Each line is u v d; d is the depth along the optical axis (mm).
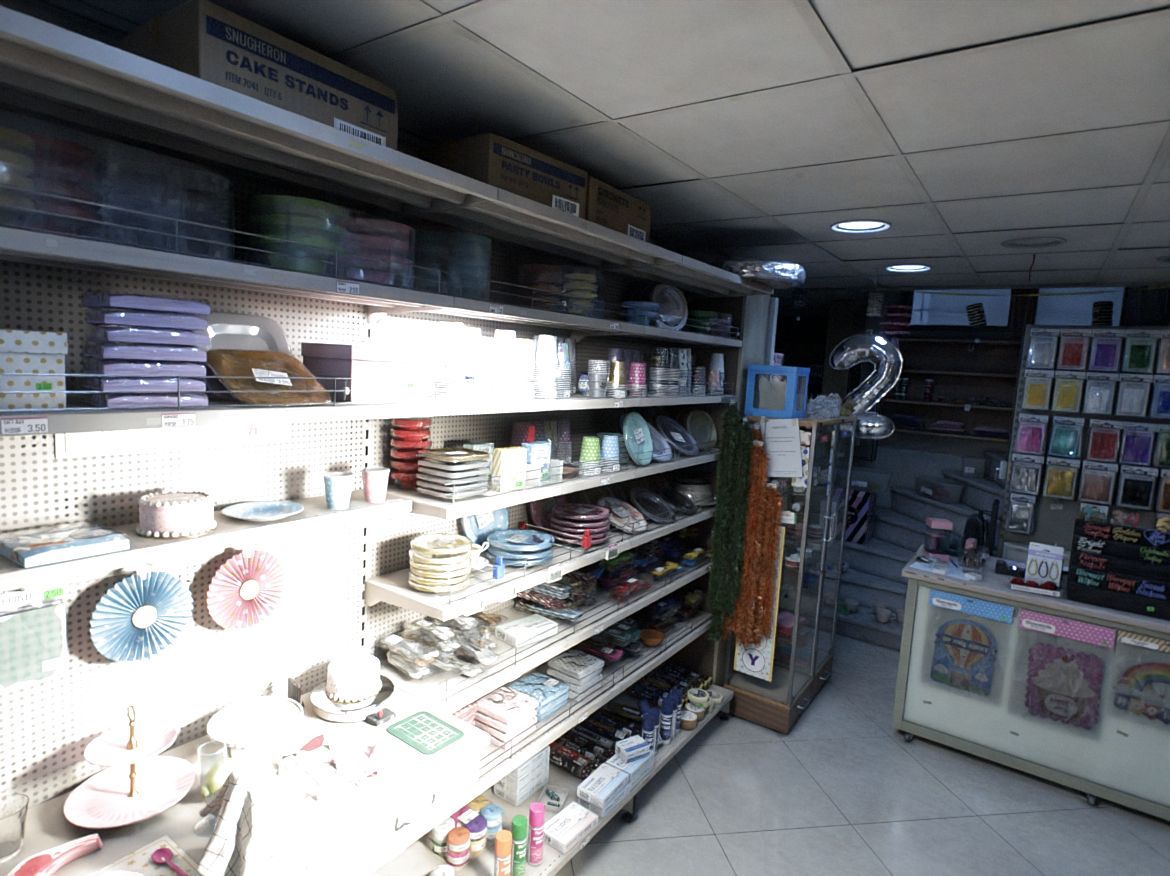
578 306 2187
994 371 5185
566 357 2267
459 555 1940
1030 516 4064
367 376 1572
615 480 2462
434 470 1859
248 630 1714
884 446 5686
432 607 1824
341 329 1841
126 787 1421
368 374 1573
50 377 1077
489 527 2386
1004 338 5139
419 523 2247
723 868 2460
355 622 1989
